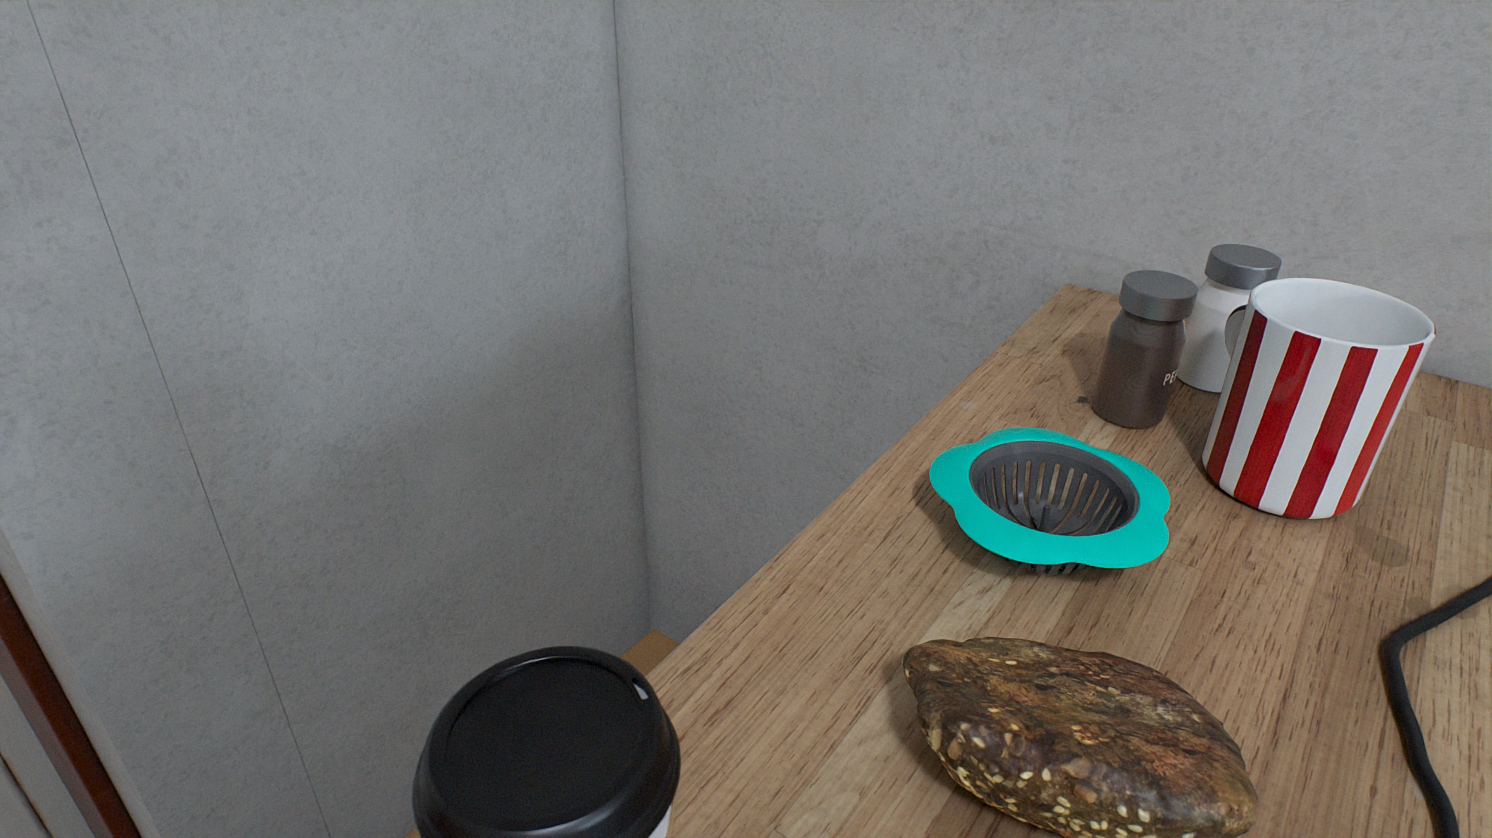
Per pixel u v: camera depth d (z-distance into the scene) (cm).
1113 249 71.6
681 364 104.9
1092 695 33.2
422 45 74.0
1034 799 28.8
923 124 76.2
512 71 82.0
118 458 64.9
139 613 69.7
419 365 83.8
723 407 104.0
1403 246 60.7
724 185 90.6
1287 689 38.8
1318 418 45.1
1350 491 47.3
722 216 92.4
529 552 104.7
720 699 37.9
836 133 81.1
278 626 80.2
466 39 77.1
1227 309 56.8
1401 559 46.0
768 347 96.3
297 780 87.4
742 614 42.1
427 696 98.4
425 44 74.2
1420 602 43.4
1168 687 35.0
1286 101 61.0
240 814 83.2
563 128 88.9
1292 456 46.5
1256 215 64.9
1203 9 61.5
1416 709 38.0
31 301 57.7
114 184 59.4
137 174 60.3
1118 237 71.0
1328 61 58.8
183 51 60.2
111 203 59.6
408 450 85.8
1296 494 47.3
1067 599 43.2
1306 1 58.1
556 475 104.3
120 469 65.3
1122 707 32.6
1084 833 28.9
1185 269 69.1
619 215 99.3
